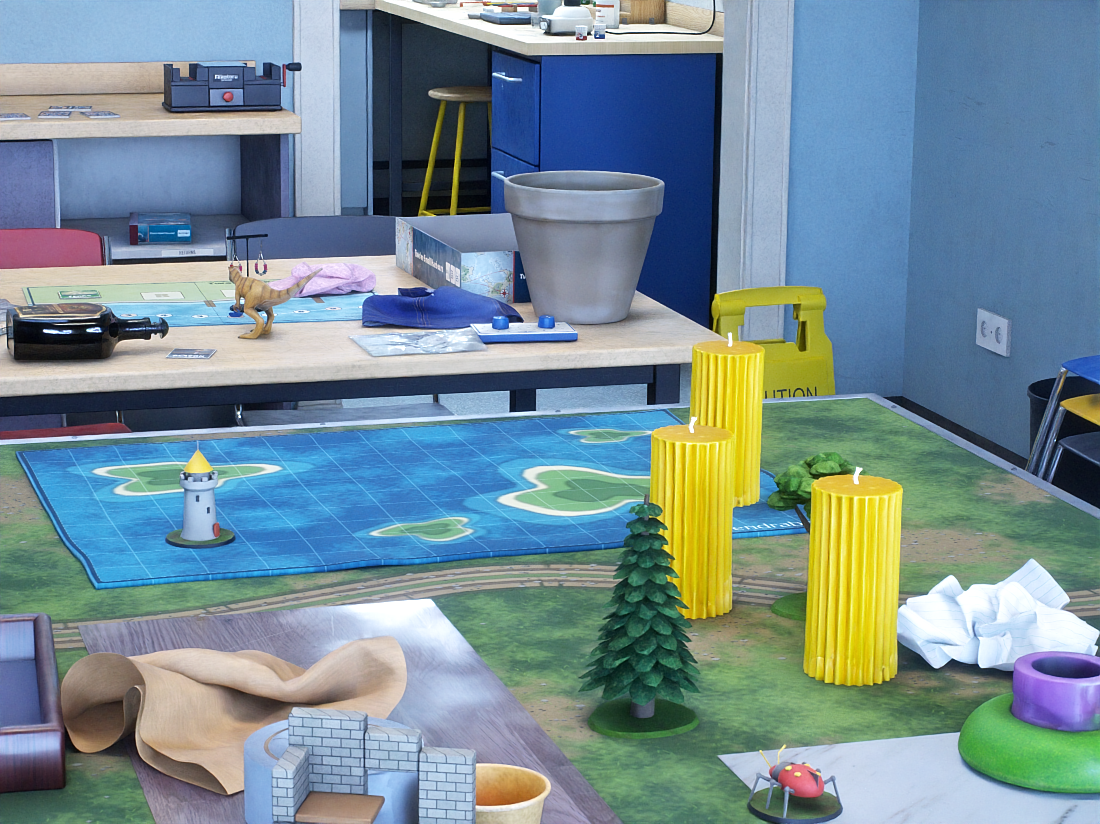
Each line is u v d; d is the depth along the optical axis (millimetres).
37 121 5238
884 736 1742
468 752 1452
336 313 4021
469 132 9948
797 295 4981
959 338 6205
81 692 1727
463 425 2611
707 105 7509
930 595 1924
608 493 2359
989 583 2100
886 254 6444
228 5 5838
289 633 1944
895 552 1841
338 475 2412
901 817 1597
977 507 2336
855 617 1835
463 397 6921
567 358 3768
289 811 1427
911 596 2062
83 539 2179
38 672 1759
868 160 6374
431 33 9821
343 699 1767
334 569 2110
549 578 2098
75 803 1605
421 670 1863
